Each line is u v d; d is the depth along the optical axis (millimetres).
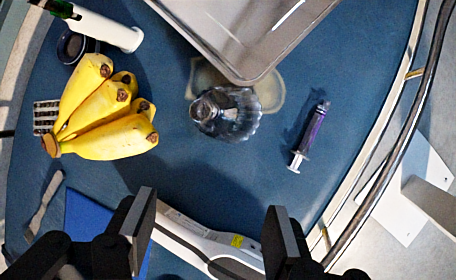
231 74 313
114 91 313
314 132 332
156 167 396
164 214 349
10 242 516
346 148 338
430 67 304
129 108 330
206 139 377
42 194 457
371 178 1041
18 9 438
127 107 325
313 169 349
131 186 407
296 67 345
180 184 389
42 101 441
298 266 89
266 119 358
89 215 426
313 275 85
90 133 314
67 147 315
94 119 316
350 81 331
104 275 71
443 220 582
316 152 346
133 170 404
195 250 331
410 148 988
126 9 392
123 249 84
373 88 325
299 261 91
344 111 335
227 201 376
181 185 389
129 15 392
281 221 115
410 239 997
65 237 81
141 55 390
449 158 944
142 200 113
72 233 442
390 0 306
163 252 403
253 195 368
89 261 80
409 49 374
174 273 402
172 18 325
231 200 375
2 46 450
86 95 320
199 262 327
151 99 391
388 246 1037
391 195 1018
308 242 433
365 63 324
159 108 389
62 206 445
